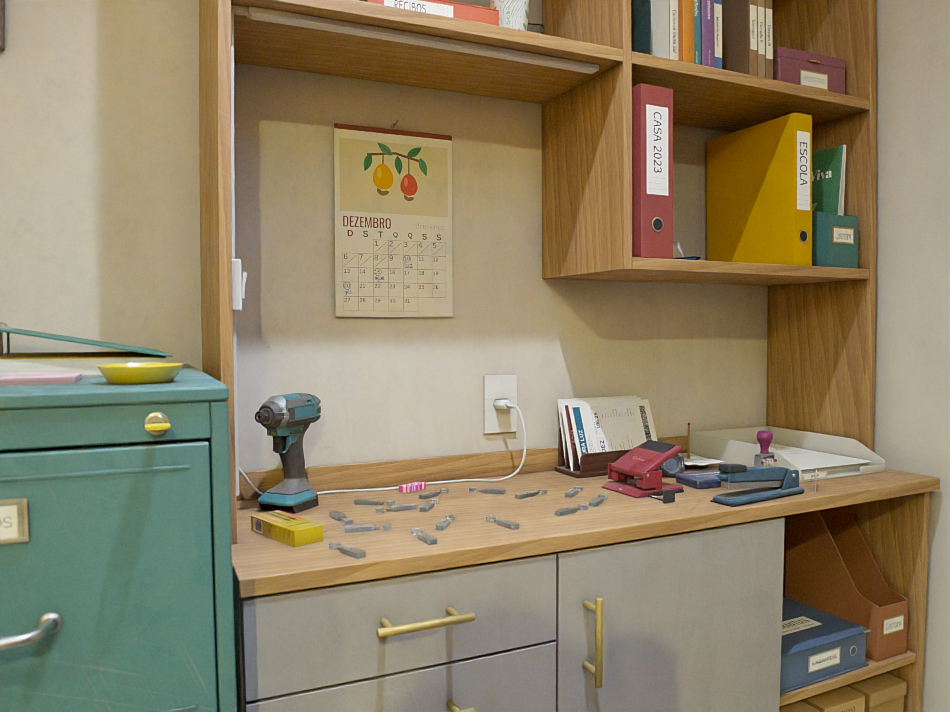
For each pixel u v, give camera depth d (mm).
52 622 705
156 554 753
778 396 1872
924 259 1553
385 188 1454
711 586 1254
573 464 1572
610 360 1701
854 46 1645
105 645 735
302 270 1400
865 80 1623
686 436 1785
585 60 1329
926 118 1539
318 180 1407
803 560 1673
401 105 1471
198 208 1318
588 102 1439
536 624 1111
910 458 1591
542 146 1601
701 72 1411
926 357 1554
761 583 1304
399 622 1018
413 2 1203
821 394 1753
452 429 1541
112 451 733
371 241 1445
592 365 1681
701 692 1254
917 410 1575
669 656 1221
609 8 1368
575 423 1586
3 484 693
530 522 1196
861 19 1625
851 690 1511
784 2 1819
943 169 1509
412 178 1476
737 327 1861
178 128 1299
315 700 971
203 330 1289
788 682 1392
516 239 1589
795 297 1817
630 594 1183
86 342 912
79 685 726
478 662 1072
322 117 1406
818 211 1681
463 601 1058
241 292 1090
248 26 1165
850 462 1576
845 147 1638
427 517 1230
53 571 713
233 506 1071
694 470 1620
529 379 1613
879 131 1640
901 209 1598
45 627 691
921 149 1551
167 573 758
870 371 1638
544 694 1121
